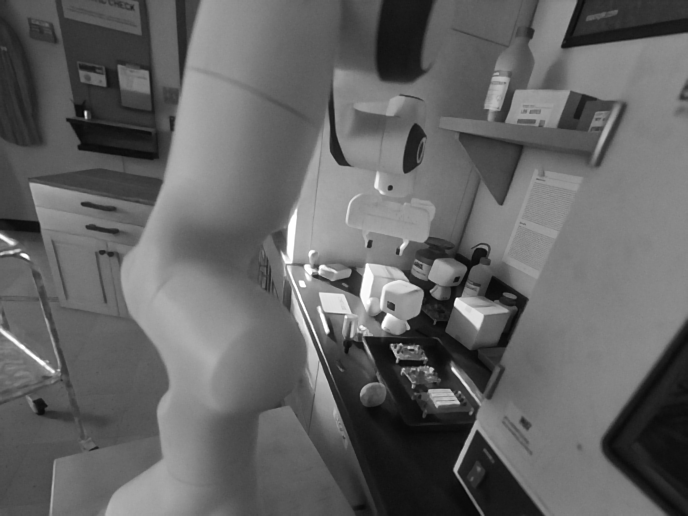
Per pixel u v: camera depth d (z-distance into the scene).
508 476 0.463
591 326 0.355
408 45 0.314
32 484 1.396
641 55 0.309
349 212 0.888
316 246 1.287
